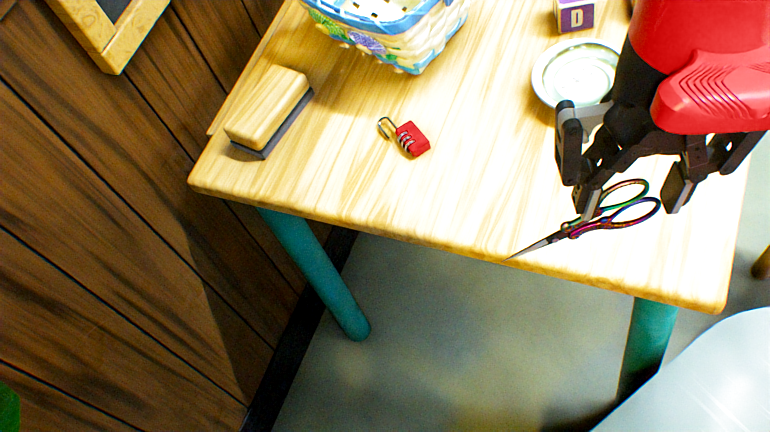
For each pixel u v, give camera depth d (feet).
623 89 1.353
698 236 1.972
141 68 2.328
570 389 3.508
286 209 2.373
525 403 3.520
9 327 2.055
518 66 2.441
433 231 2.169
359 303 4.016
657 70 1.252
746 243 3.703
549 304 3.765
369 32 2.284
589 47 2.343
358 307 3.693
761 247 3.675
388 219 2.228
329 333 3.958
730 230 1.963
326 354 3.895
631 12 2.457
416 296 3.961
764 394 2.394
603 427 2.451
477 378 3.640
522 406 3.516
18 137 1.951
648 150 1.485
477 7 2.636
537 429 3.442
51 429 2.291
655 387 2.483
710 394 2.432
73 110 2.107
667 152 1.501
